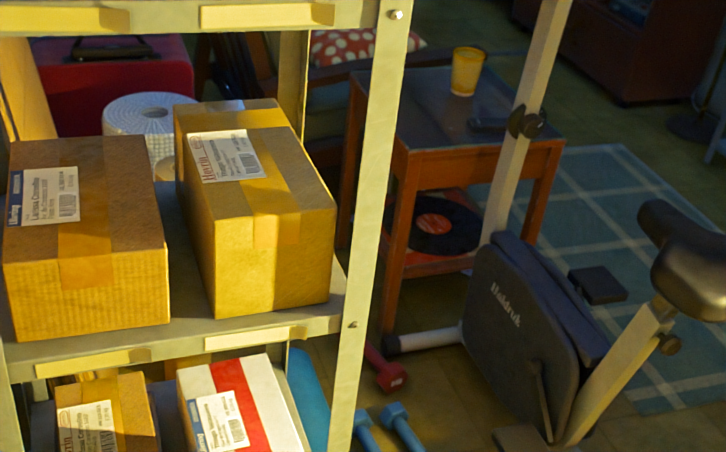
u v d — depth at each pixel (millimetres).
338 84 2418
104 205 818
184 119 930
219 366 1189
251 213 782
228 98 2630
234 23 637
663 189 2927
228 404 1128
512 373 1755
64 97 1887
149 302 800
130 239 775
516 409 1754
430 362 2040
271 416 1119
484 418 1899
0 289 842
